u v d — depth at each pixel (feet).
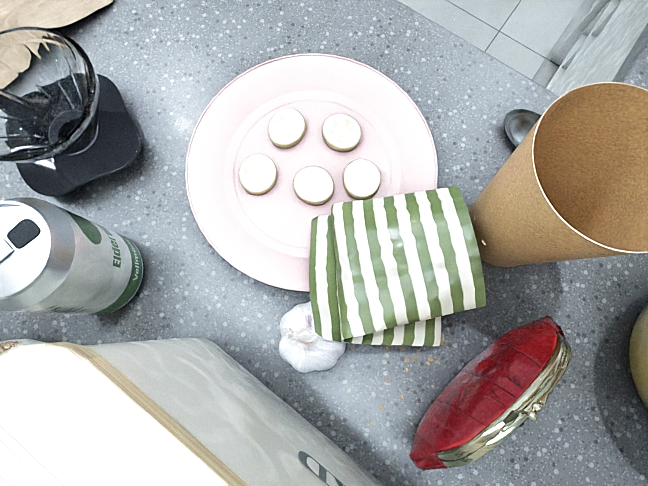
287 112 1.150
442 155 1.178
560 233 0.684
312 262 1.038
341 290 0.955
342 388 1.042
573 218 0.999
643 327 0.931
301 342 0.912
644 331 0.917
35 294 0.737
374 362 1.056
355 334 0.916
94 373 0.470
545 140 0.875
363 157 1.153
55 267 0.742
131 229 1.121
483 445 0.750
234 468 0.510
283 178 1.137
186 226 1.125
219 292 1.089
